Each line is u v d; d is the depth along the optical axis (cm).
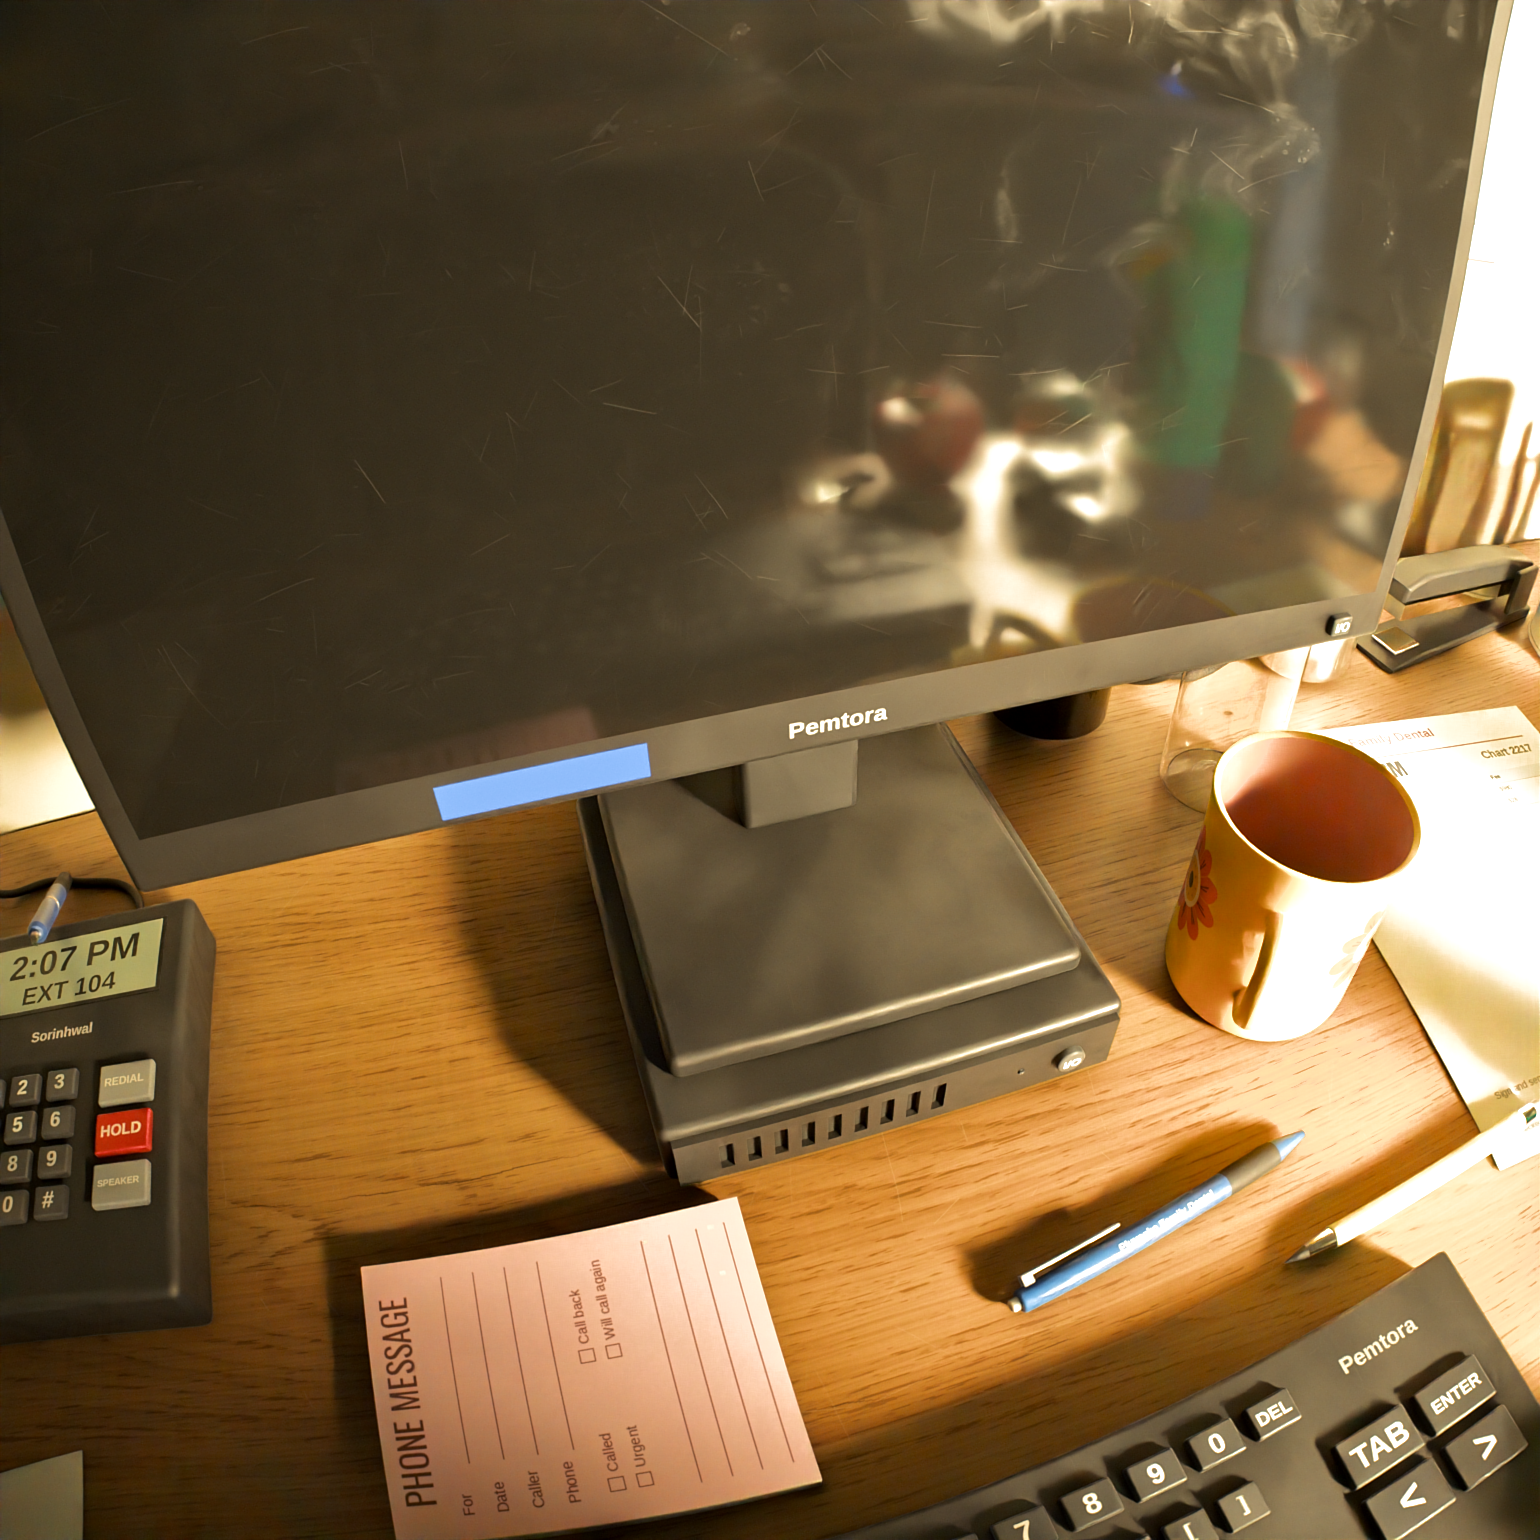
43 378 20.9
